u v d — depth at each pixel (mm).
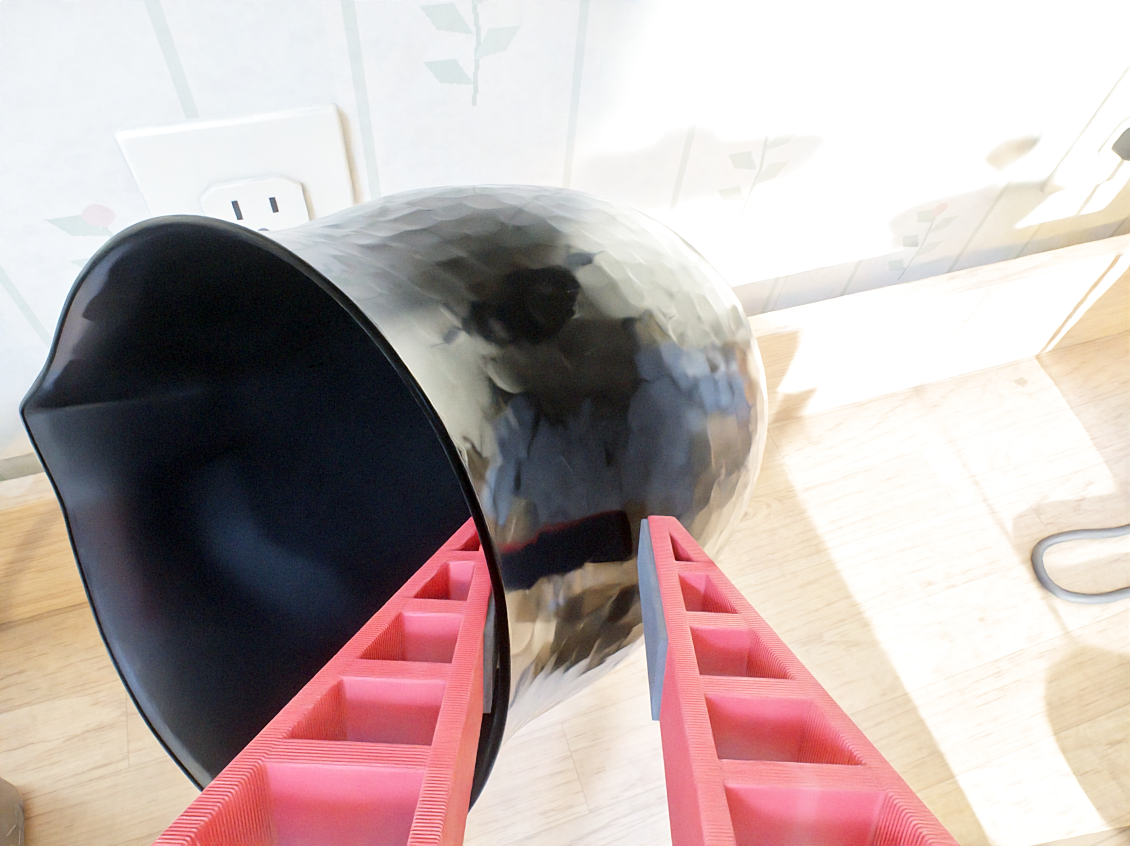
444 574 109
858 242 442
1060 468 502
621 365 129
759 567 445
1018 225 484
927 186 421
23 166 253
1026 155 428
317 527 199
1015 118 399
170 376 160
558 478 114
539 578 109
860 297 431
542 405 116
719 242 401
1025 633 437
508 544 101
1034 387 538
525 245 133
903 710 407
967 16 334
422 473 231
